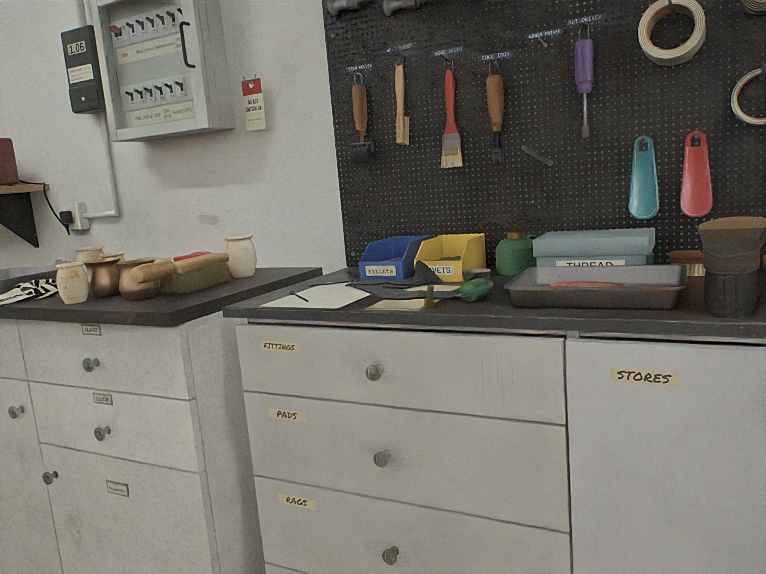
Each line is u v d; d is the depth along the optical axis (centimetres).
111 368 131.1
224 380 130.6
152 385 126.2
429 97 139.0
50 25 194.1
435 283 124.1
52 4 192.0
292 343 112.4
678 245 121.4
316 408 112.7
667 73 116.8
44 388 143.3
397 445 106.1
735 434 81.5
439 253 139.4
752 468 81.3
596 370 88.3
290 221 166.2
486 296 107.5
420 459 104.5
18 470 154.6
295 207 164.6
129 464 134.2
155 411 127.2
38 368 142.9
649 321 83.4
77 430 140.5
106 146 190.3
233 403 133.0
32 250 219.0
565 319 88.6
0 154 196.6
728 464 82.6
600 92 123.4
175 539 131.8
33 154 209.2
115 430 134.3
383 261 141.5
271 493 121.7
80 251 154.7
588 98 123.9
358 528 113.4
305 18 152.9
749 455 81.2
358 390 107.7
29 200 214.2
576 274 108.4
